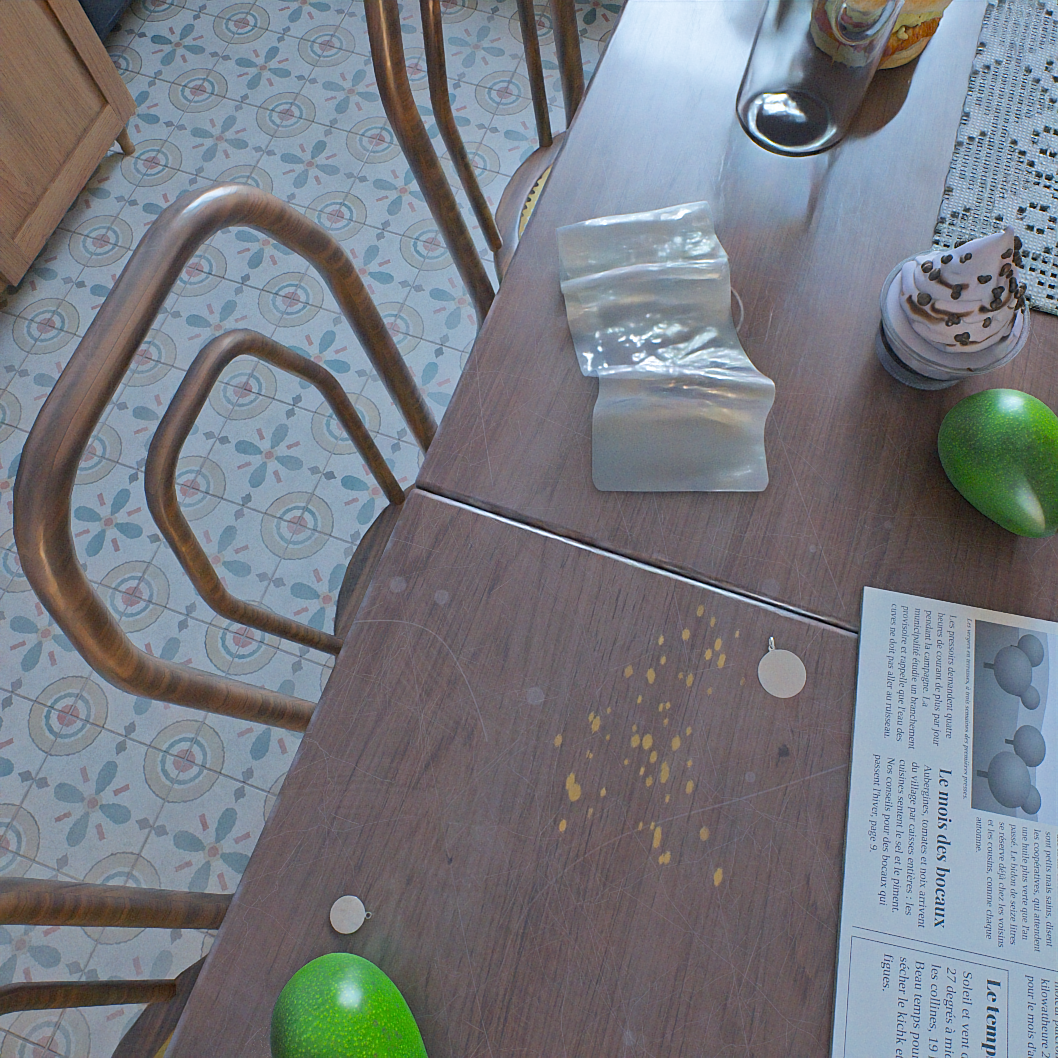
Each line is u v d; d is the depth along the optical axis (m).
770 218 0.625
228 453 1.399
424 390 1.437
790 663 0.508
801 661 0.509
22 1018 1.113
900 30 0.636
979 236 0.608
